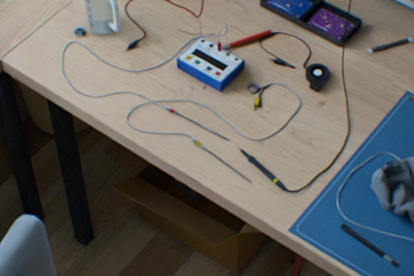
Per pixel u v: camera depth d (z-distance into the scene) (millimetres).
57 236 2846
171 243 2829
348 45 2258
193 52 2199
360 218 1955
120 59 2236
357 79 2192
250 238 2710
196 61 2178
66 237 2844
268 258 2794
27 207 2806
